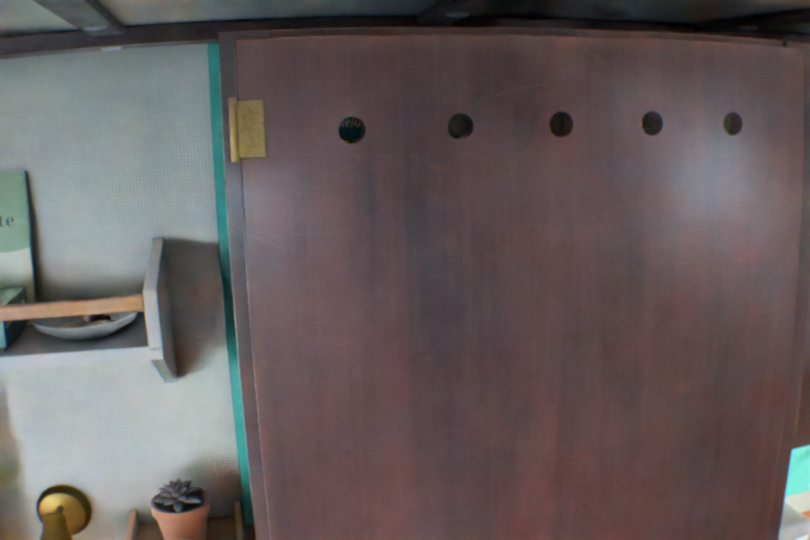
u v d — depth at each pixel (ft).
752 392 2.478
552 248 2.221
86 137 3.391
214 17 3.151
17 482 3.598
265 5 2.900
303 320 2.105
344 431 2.188
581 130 2.175
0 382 3.496
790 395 2.602
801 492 4.435
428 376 2.211
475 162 2.126
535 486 2.356
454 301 2.187
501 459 2.312
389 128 2.059
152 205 3.513
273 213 2.035
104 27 2.805
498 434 2.294
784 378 2.501
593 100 2.167
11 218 3.325
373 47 2.011
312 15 3.289
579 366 2.310
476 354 2.230
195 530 3.484
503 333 2.236
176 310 3.624
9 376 3.501
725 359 2.427
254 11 3.052
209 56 3.445
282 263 2.064
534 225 2.197
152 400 3.675
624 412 2.376
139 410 3.670
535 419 2.311
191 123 3.484
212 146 3.524
